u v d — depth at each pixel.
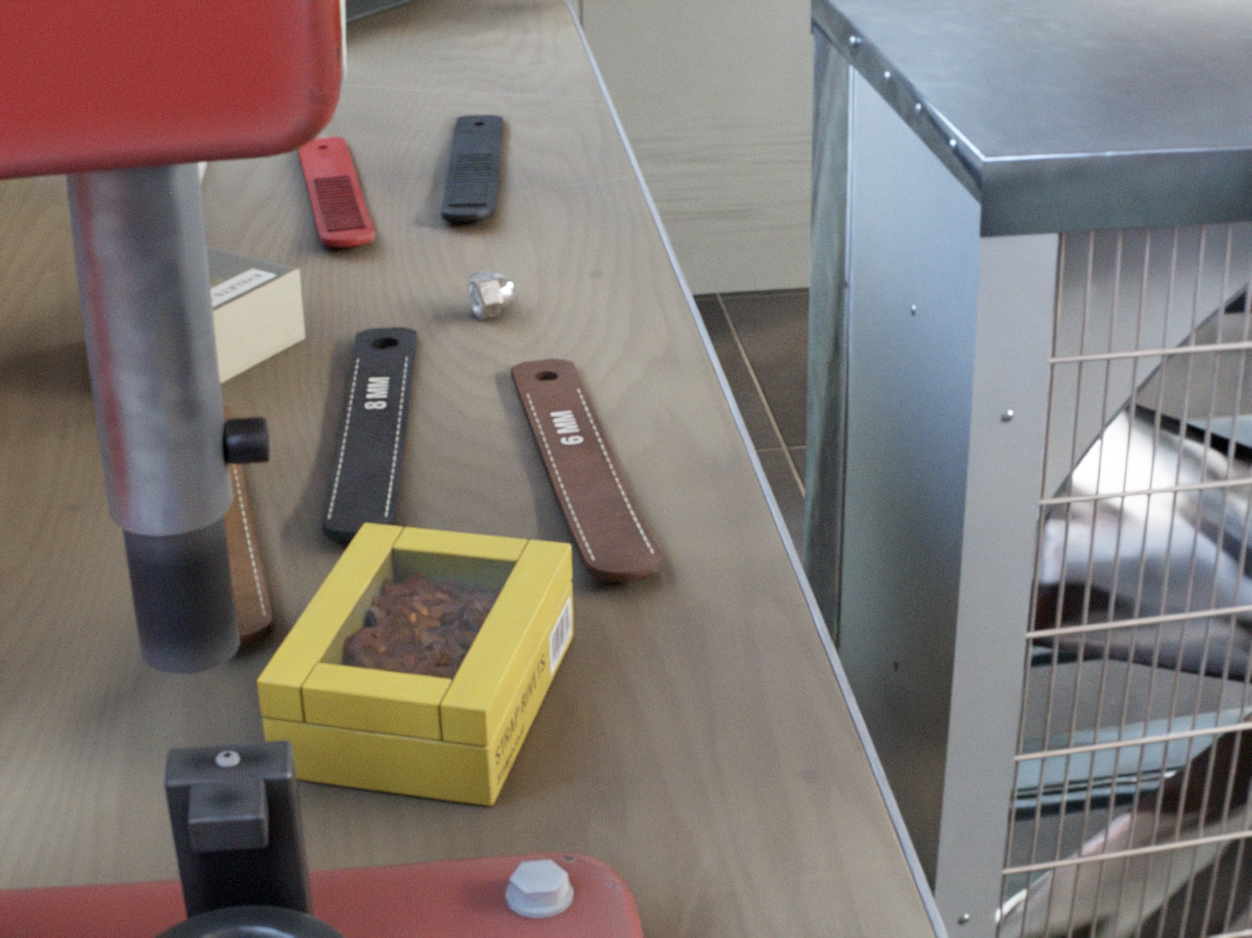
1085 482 1.219
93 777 0.580
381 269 0.909
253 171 1.029
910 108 1.089
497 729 0.565
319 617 0.593
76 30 0.305
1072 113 1.037
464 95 1.129
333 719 0.564
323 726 0.567
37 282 0.909
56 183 1.025
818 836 0.552
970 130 1.013
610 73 3.021
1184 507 1.248
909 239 1.121
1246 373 2.920
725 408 0.780
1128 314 1.132
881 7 1.217
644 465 0.741
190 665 0.383
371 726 0.562
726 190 3.125
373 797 0.571
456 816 0.563
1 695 0.617
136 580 0.377
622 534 0.686
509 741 0.577
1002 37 1.161
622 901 0.496
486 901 0.496
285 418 0.781
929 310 1.097
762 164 3.113
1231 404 2.832
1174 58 1.127
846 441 1.302
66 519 0.715
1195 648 1.256
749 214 3.147
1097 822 2.015
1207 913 1.236
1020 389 1.040
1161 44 1.152
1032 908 1.403
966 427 1.052
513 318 0.858
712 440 0.758
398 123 1.089
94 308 0.350
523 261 0.913
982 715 1.128
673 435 0.762
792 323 3.095
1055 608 1.216
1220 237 1.119
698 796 0.569
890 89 1.122
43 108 0.310
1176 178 0.999
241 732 0.600
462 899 0.497
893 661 1.235
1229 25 1.191
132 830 0.558
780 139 3.098
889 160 1.144
